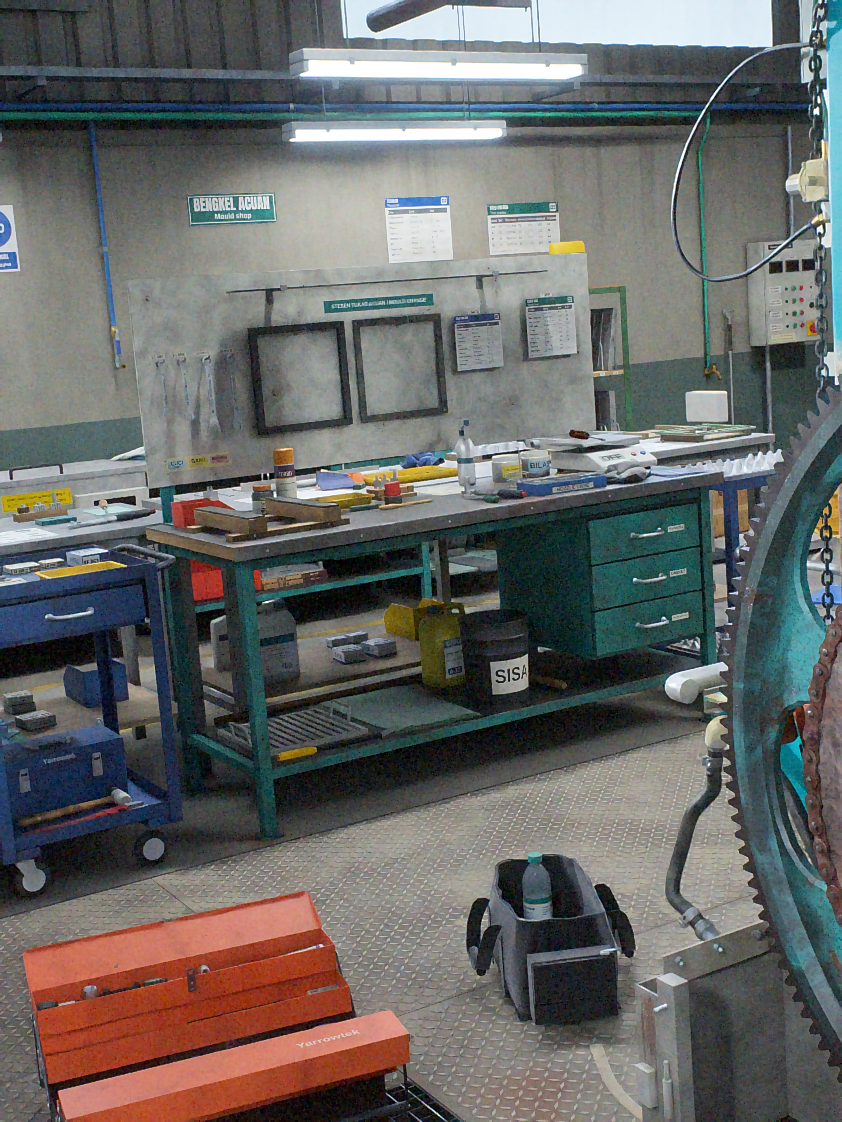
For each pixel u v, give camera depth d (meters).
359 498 4.879
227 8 7.736
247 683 4.336
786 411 9.650
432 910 3.792
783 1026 2.560
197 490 7.653
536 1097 2.873
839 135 2.179
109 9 7.451
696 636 5.184
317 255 7.859
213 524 4.503
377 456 5.152
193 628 4.984
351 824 4.477
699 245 9.148
